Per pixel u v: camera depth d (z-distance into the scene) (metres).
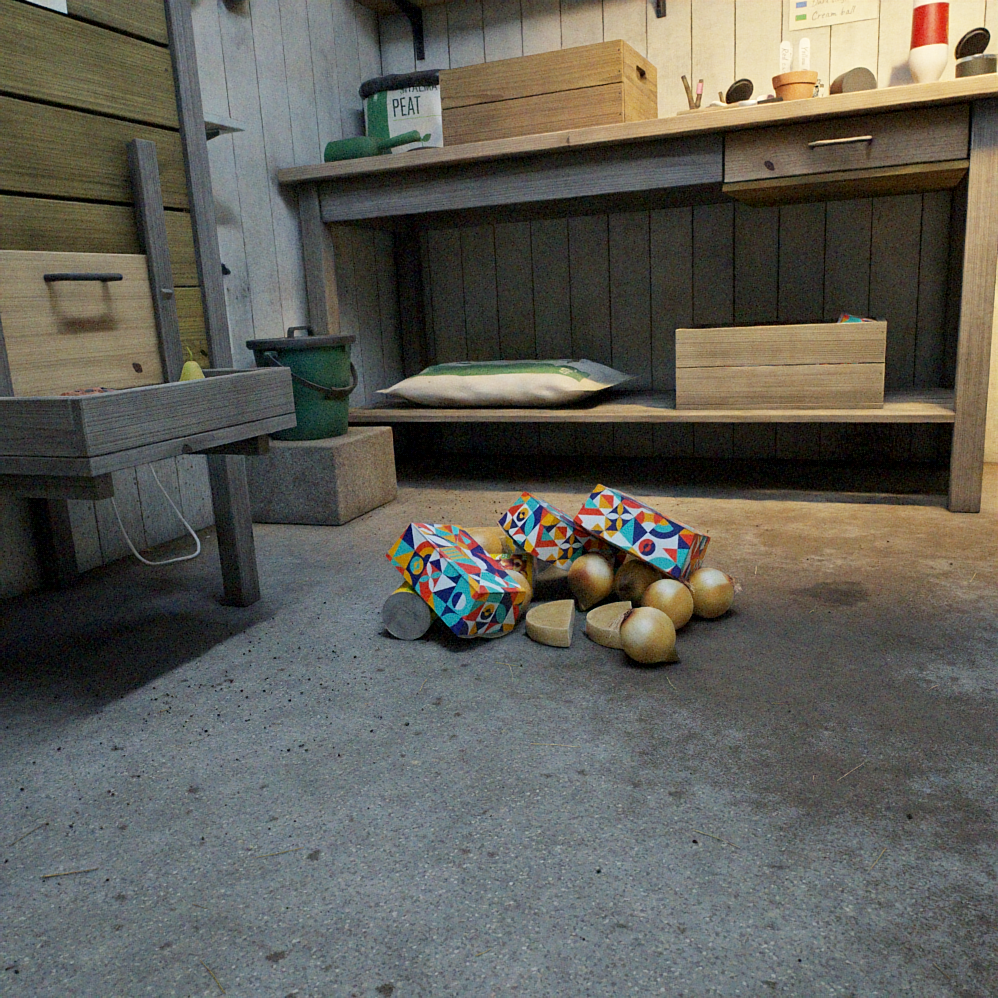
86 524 1.817
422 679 1.201
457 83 2.159
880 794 0.872
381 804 0.904
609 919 0.719
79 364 1.183
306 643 1.355
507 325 2.818
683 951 0.679
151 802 0.932
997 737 0.967
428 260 2.875
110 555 1.876
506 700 1.124
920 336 2.372
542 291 2.749
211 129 1.918
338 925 0.730
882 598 1.410
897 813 0.840
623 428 2.746
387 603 1.339
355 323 2.708
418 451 2.945
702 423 2.649
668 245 2.572
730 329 2.073
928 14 2.015
